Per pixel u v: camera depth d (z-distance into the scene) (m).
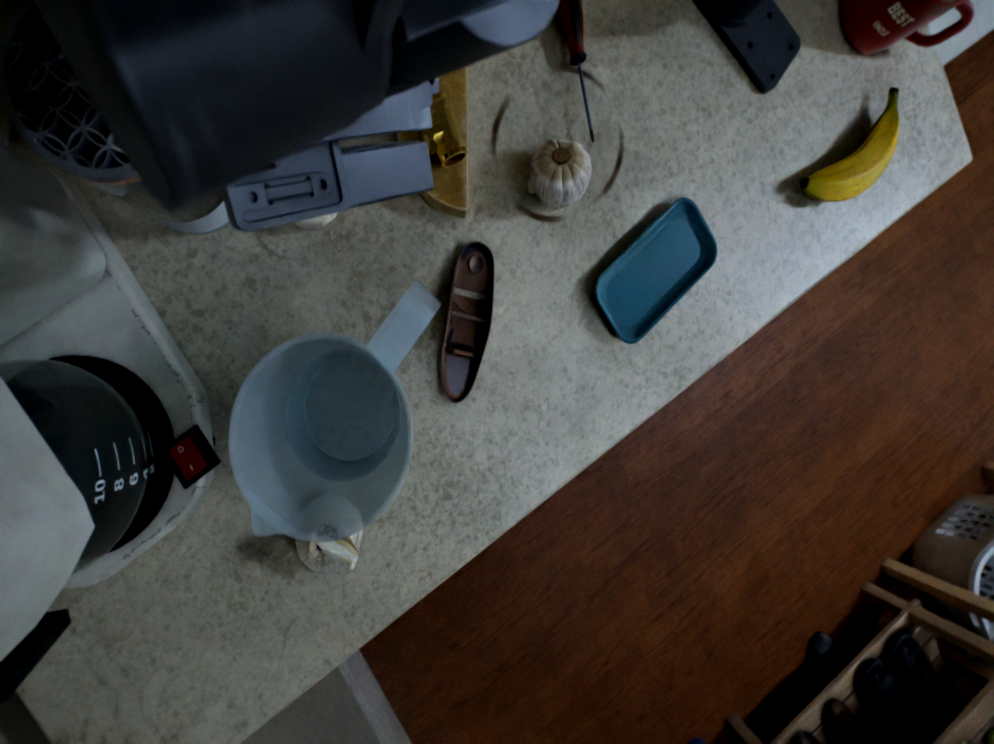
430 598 1.401
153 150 0.085
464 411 0.502
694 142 0.554
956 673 1.682
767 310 0.582
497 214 0.505
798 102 0.584
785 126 0.581
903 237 1.753
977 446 1.858
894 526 1.777
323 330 0.470
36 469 0.218
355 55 0.103
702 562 1.599
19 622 0.211
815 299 1.674
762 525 1.648
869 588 1.726
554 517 1.480
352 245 0.474
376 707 1.278
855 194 0.574
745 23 0.548
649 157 0.542
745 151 0.570
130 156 0.109
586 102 0.508
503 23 0.126
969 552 1.610
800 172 0.587
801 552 1.687
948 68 1.780
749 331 0.577
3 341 0.376
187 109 0.085
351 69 0.104
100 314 0.399
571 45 0.500
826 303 1.685
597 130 0.528
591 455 0.535
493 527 0.512
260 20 0.087
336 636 0.479
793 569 1.681
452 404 0.500
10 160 0.335
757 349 1.627
